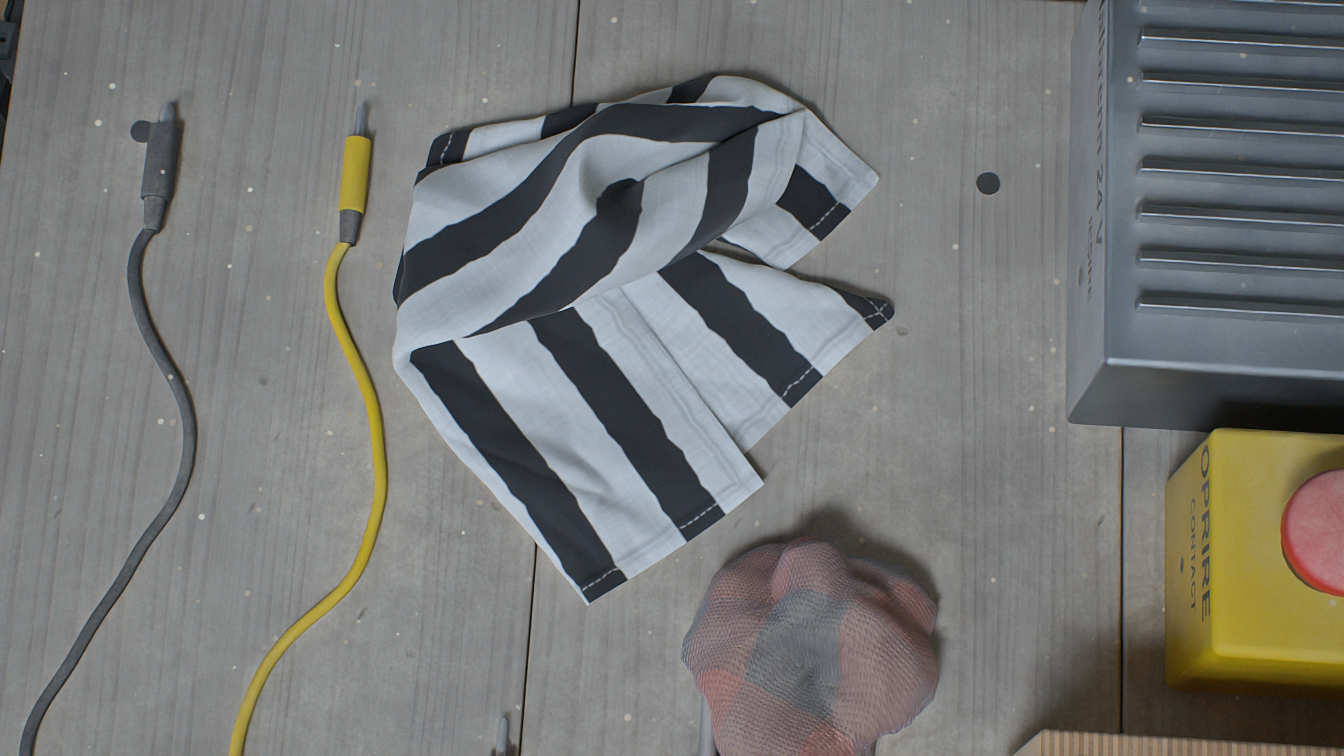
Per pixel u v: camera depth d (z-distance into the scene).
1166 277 0.761
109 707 0.792
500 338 0.822
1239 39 0.777
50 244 0.838
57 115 0.852
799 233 0.840
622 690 0.796
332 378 0.826
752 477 0.810
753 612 0.769
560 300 0.804
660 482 0.814
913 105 0.858
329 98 0.856
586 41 0.864
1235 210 0.760
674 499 0.812
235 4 0.866
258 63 0.859
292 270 0.837
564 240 0.797
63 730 0.789
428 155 0.846
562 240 0.797
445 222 0.820
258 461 0.817
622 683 0.796
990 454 0.821
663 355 0.826
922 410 0.825
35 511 0.811
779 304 0.826
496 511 0.813
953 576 0.808
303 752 0.788
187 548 0.808
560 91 0.858
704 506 0.811
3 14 1.652
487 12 0.867
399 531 0.810
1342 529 0.711
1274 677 0.758
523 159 0.827
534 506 0.805
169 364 0.822
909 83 0.861
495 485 0.810
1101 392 0.782
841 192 0.847
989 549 0.811
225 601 0.802
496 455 0.812
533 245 0.805
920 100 0.859
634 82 0.859
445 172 0.830
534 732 0.791
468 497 0.814
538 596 0.804
